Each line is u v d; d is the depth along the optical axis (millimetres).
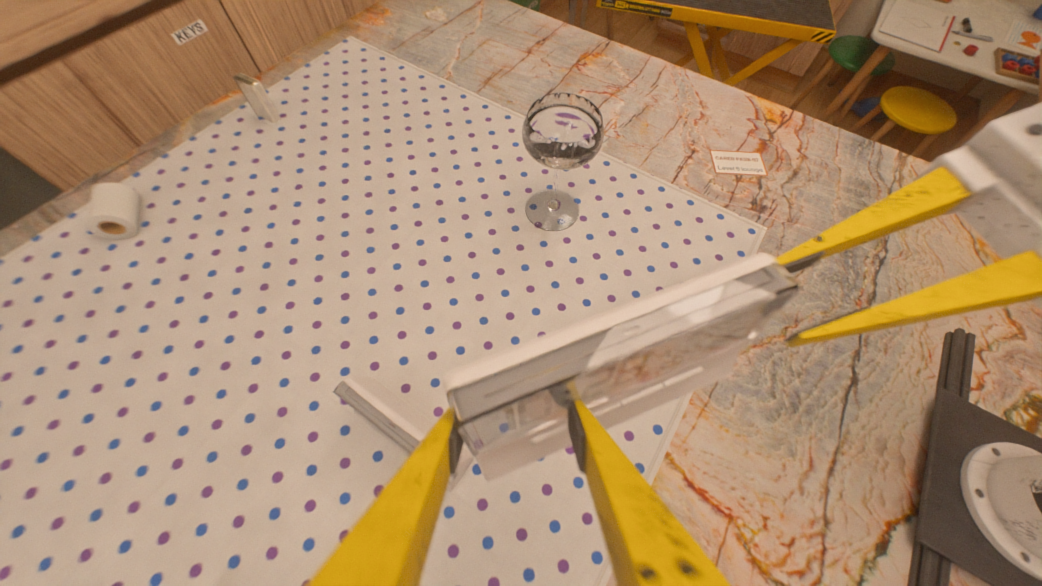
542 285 541
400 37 807
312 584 74
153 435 437
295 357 484
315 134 667
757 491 429
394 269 547
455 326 509
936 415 448
